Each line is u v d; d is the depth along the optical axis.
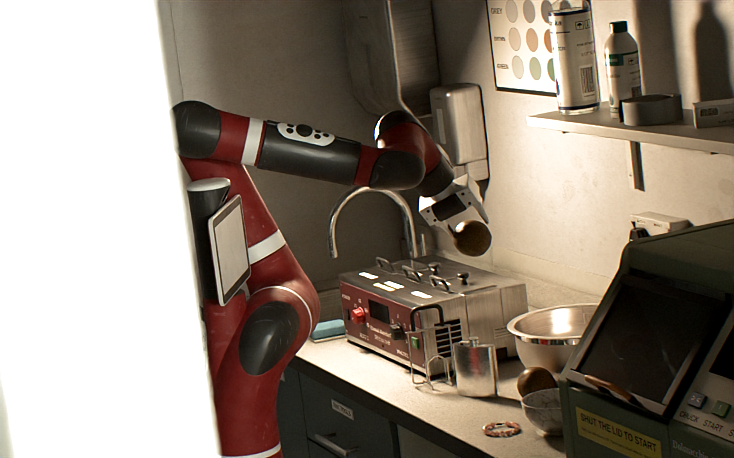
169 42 4.708
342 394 3.920
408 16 4.517
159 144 0.335
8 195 0.329
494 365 3.597
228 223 3.344
